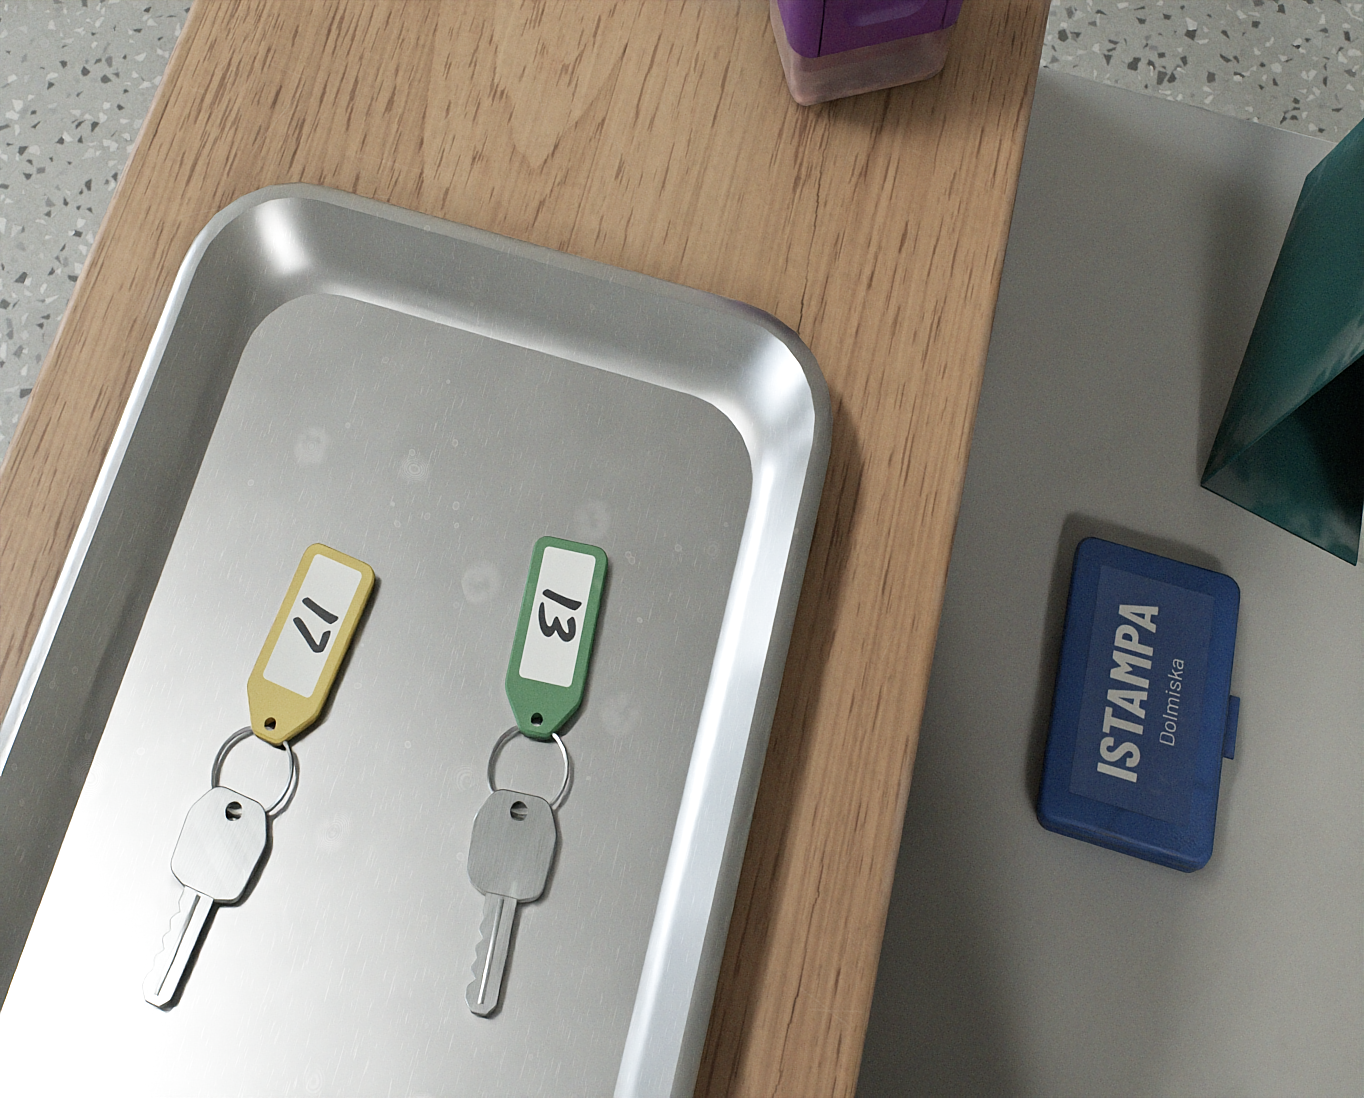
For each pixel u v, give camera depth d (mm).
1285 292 817
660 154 565
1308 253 811
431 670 494
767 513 509
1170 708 746
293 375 529
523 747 485
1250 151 879
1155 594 766
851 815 482
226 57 578
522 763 484
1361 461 811
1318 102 1836
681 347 526
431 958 463
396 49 580
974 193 561
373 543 508
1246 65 1853
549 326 533
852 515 517
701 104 573
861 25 540
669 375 529
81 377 532
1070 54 1856
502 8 587
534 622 495
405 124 569
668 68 578
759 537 507
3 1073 451
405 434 522
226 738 485
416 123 569
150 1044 454
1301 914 732
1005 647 776
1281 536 798
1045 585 788
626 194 559
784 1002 463
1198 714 745
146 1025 456
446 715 489
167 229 552
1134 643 757
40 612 502
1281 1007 717
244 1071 451
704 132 569
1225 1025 714
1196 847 724
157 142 565
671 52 581
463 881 471
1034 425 818
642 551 508
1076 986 720
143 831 475
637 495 515
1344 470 809
